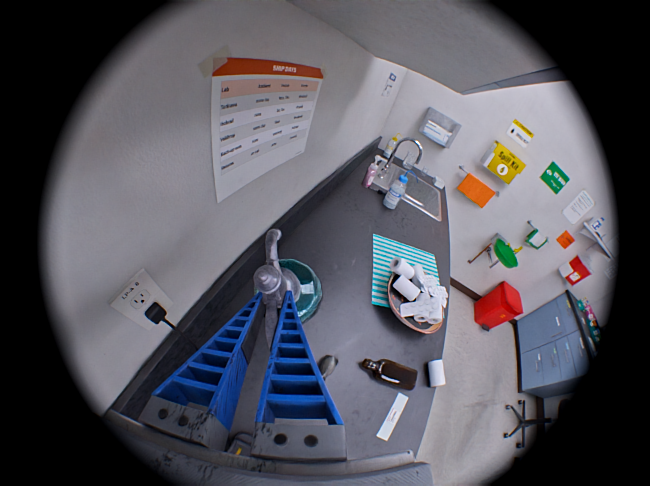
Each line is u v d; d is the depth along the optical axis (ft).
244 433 0.874
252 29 0.466
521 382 4.061
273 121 0.991
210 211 0.940
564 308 3.727
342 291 1.891
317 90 1.156
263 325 1.487
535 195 3.362
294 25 0.594
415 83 3.401
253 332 0.342
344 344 1.554
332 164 2.494
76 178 0.258
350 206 2.777
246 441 0.836
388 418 1.173
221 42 0.417
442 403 3.656
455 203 4.799
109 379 0.509
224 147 0.784
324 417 0.211
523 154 3.046
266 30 0.515
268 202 1.515
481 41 0.294
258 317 0.384
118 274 0.510
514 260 4.036
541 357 3.746
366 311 1.812
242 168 0.997
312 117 1.352
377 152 4.570
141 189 0.496
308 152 1.665
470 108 3.159
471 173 4.087
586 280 3.288
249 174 1.086
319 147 1.815
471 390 3.958
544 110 2.189
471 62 0.490
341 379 1.348
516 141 2.981
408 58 1.012
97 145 0.279
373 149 4.357
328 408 0.186
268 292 0.400
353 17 0.532
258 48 0.560
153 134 0.436
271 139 1.083
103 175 0.336
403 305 1.756
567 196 2.792
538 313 4.812
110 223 0.420
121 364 0.589
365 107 2.335
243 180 1.063
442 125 3.748
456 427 3.192
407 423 1.157
